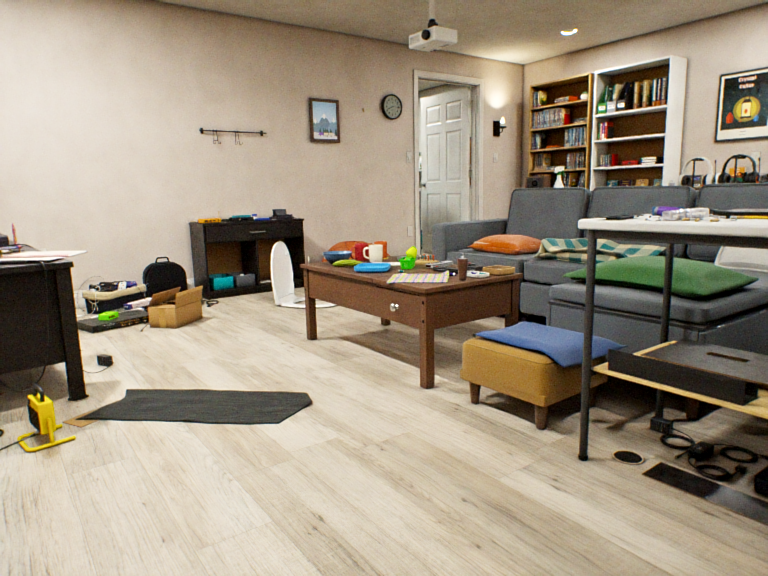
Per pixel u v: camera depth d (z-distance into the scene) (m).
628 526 1.358
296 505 1.485
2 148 3.847
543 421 1.902
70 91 4.040
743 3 4.686
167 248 4.584
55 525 1.420
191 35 4.482
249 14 4.663
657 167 5.571
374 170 5.694
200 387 2.422
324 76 5.225
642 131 5.652
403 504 1.477
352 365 2.679
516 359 1.920
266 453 1.788
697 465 1.626
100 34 4.106
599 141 5.767
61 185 4.082
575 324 2.275
